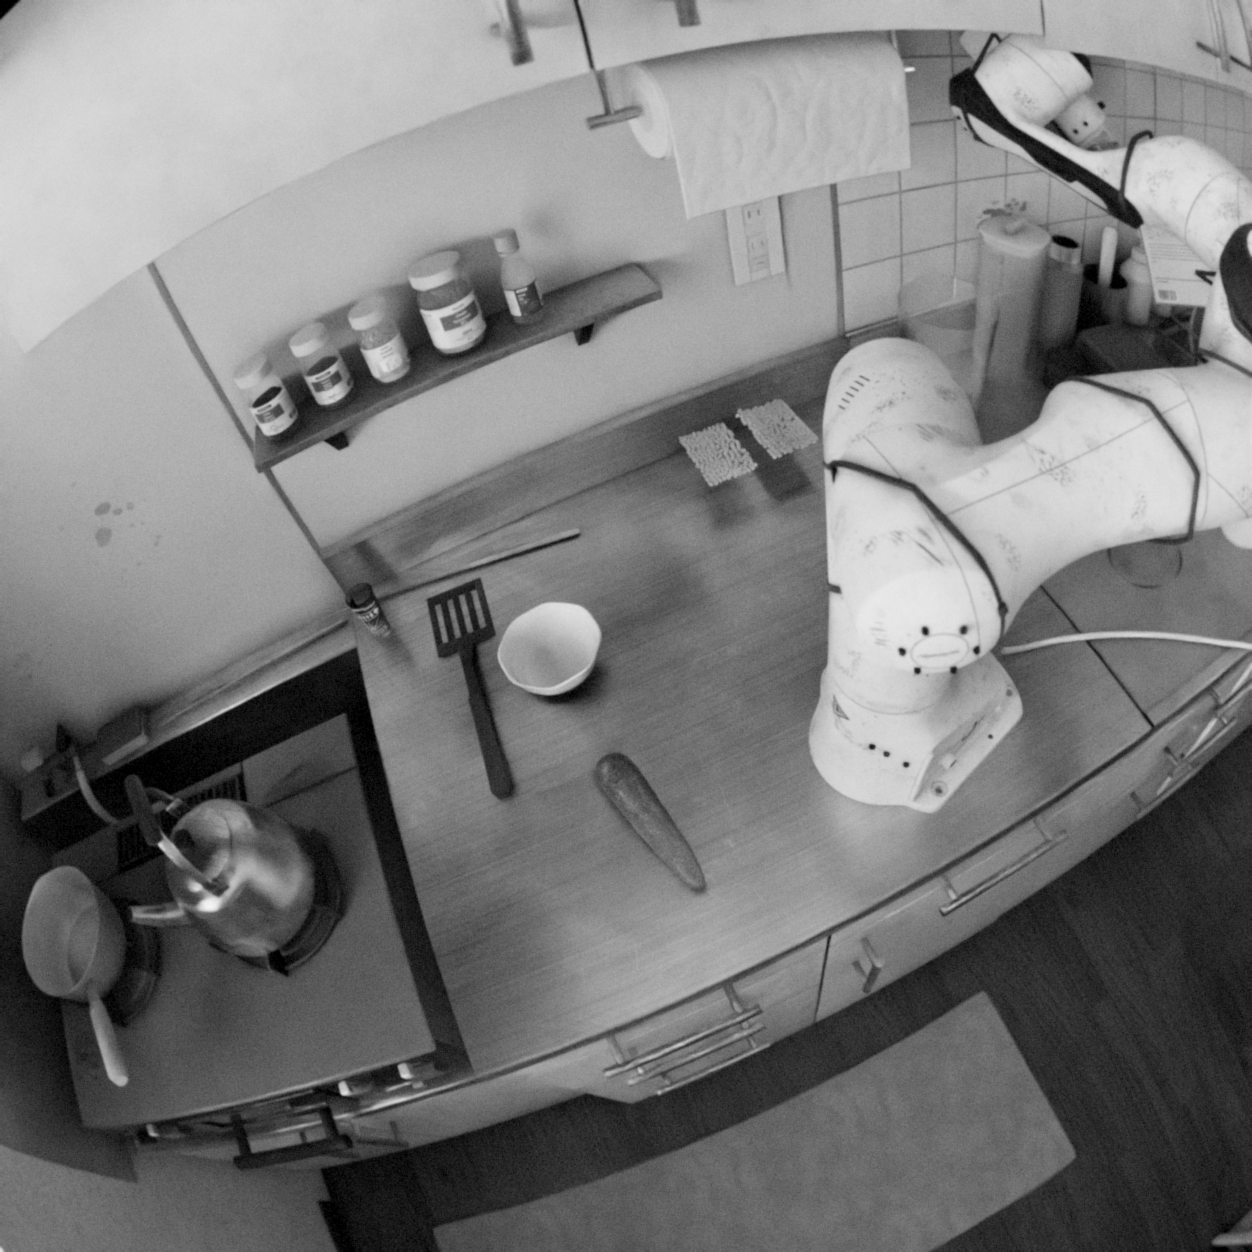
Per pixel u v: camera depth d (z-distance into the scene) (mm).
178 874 686
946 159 836
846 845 704
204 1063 719
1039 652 778
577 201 746
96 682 922
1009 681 756
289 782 929
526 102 638
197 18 232
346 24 280
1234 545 801
